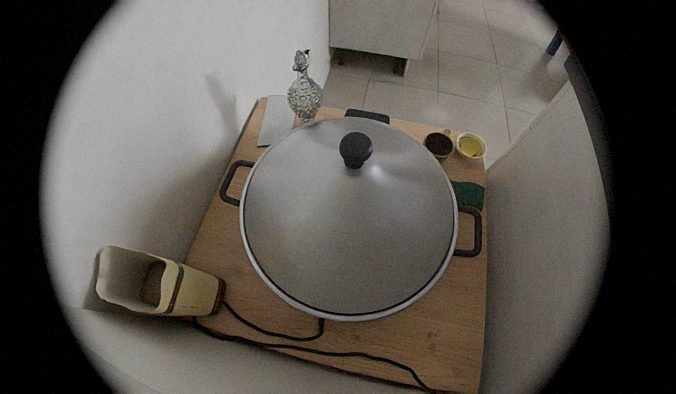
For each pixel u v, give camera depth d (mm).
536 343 363
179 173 500
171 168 474
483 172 638
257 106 748
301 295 417
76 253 302
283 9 787
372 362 465
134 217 405
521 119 1461
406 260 406
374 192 370
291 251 412
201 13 442
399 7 1219
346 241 382
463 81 1601
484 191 587
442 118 1462
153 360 257
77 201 295
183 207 535
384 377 452
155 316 487
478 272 531
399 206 392
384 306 411
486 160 1334
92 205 321
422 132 695
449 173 638
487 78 1618
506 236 539
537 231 438
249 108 734
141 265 425
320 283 404
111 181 347
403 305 418
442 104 1510
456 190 589
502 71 1655
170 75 414
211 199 640
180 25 401
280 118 721
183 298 368
